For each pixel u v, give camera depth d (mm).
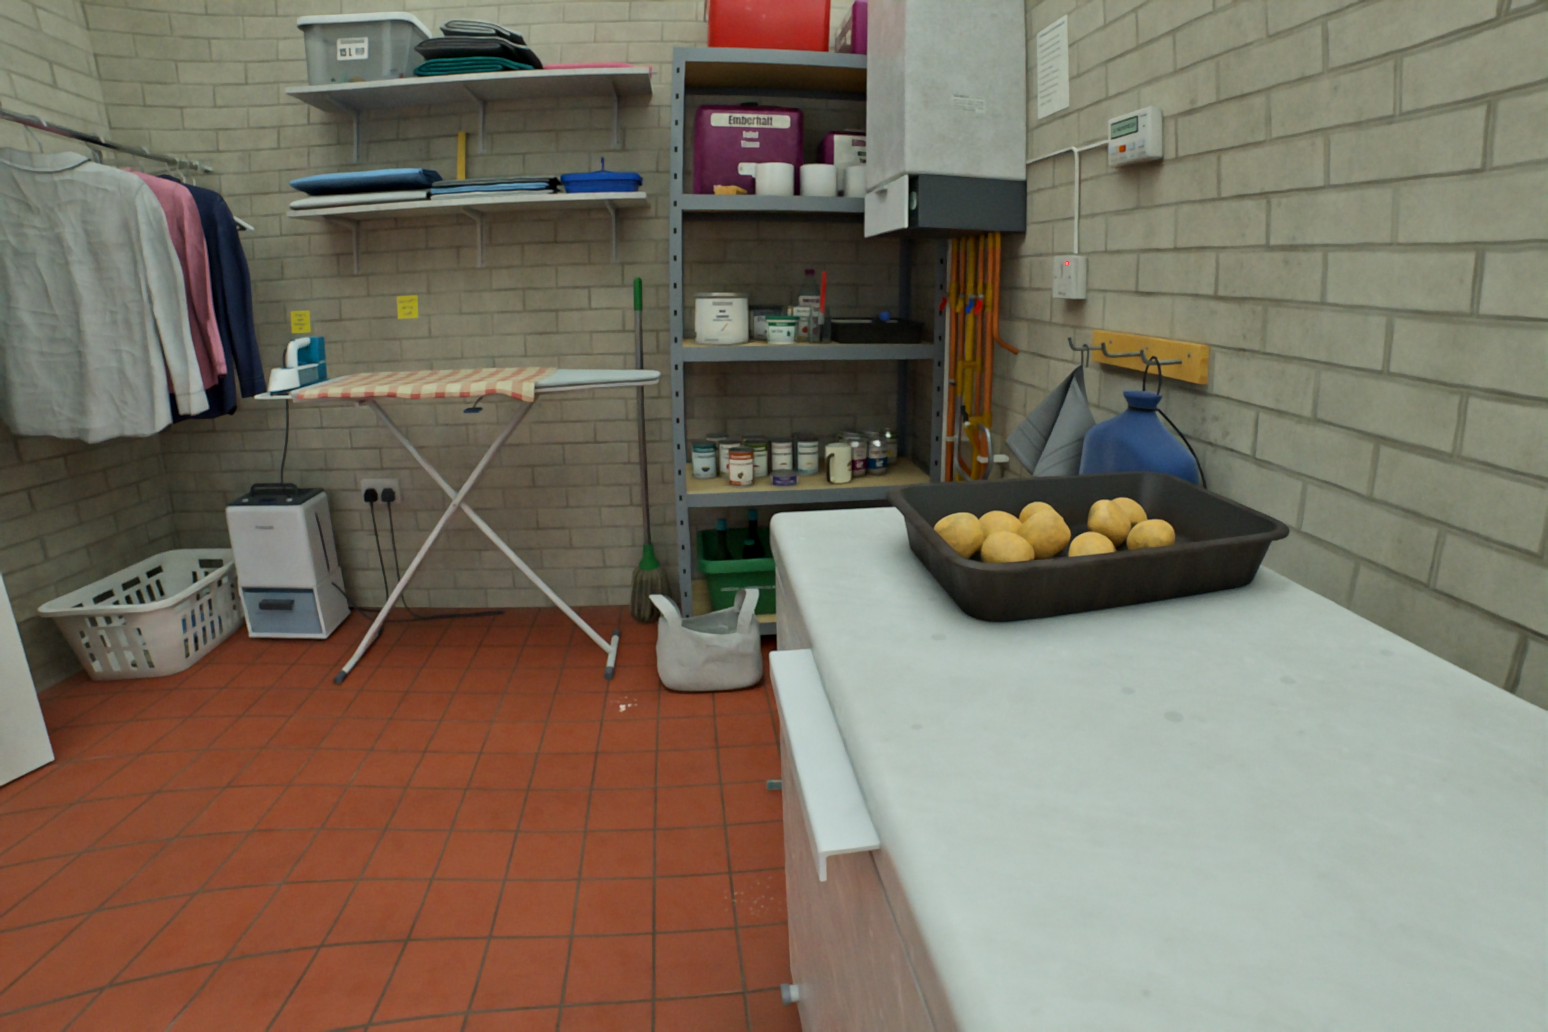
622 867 1303
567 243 2318
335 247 2141
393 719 1715
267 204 2057
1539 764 356
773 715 1915
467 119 2167
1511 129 565
